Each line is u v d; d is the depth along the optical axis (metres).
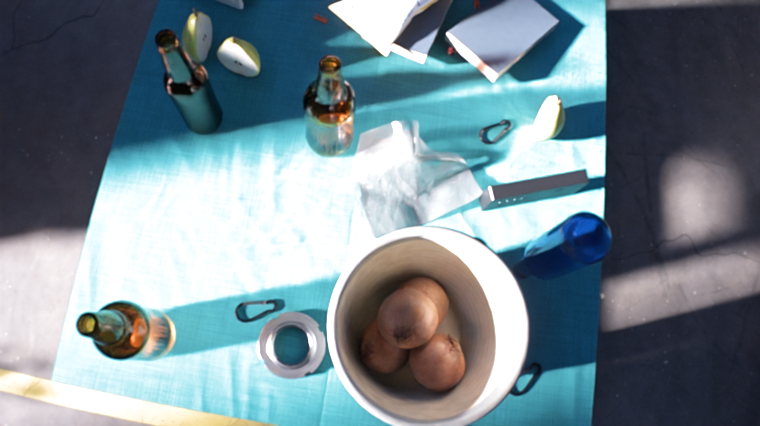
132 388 0.744
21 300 1.516
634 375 1.605
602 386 1.590
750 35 1.982
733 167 1.819
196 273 0.793
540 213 0.860
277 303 0.792
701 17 1.979
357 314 0.767
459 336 0.781
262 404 0.754
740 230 1.759
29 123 1.656
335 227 0.828
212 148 0.844
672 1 1.984
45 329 1.502
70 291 1.536
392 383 0.757
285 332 0.783
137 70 0.868
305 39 0.906
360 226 0.831
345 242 0.823
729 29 1.978
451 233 0.627
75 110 1.679
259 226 0.819
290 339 0.781
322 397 0.764
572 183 0.809
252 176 0.838
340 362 0.581
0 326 1.491
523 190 0.799
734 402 1.606
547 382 0.793
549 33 0.948
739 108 1.886
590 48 0.948
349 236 0.826
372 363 0.709
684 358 1.631
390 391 0.721
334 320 0.592
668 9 1.972
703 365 1.629
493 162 0.875
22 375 1.462
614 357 1.615
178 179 0.827
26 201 1.592
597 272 0.843
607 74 1.868
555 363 0.801
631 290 1.673
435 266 0.733
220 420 1.483
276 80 0.882
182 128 0.849
